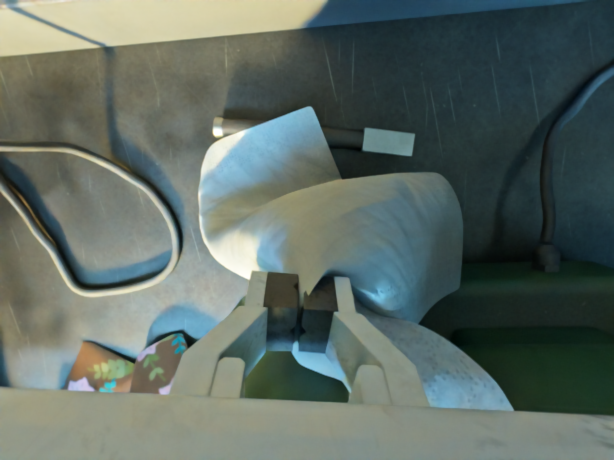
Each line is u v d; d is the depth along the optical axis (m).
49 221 0.305
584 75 0.250
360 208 0.132
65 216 0.303
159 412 0.053
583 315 0.217
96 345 0.318
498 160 0.264
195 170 0.286
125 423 0.051
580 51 0.248
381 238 0.124
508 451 0.052
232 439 0.050
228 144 0.268
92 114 0.286
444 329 0.227
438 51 0.256
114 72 0.279
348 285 0.097
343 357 0.088
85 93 0.284
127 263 0.304
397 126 0.266
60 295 0.315
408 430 0.054
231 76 0.272
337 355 0.090
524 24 0.248
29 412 0.051
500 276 0.231
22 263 0.313
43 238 0.299
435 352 0.114
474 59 0.254
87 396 0.055
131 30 0.249
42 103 0.289
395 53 0.259
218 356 0.071
